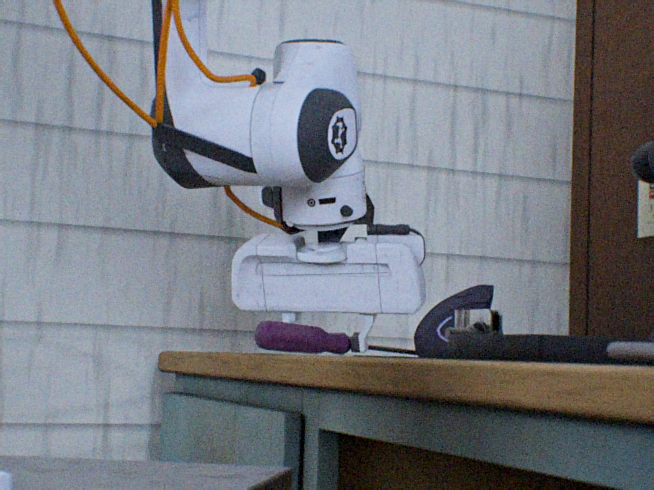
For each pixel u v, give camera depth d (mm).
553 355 704
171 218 1371
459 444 674
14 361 1292
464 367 636
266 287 1183
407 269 1140
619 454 531
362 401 812
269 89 1035
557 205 1574
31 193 1313
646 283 1415
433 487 934
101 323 1330
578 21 1600
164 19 971
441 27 1528
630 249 1450
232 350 1386
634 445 521
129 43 1368
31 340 1300
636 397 491
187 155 1046
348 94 1104
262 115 1018
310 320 1427
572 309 1560
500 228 1538
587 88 1566
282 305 1184
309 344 1165
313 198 1117
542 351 702
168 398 1259
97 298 1331
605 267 1496
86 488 579
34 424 1295
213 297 1382
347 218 1129
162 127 1030
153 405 1346
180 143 1034
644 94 1448
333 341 1182
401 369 711
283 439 908
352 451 910
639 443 518
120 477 633
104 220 1341
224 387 1134
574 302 1557
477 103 1539
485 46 1551
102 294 1333
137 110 1007
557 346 705
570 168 1586
